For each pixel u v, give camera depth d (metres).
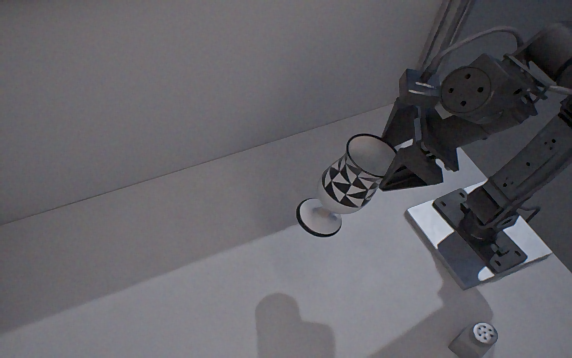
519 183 1.020
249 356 1.052
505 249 1.168
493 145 2.289
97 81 0.955
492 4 2.746
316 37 1.092
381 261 1.173
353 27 1.114
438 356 1.077
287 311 1.102
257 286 1.125
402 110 0.819
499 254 1.170
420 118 0.779
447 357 1.077
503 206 1.054
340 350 1.069
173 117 1.107
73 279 1.110
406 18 1.162
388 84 1.334
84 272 1.119
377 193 1.263
